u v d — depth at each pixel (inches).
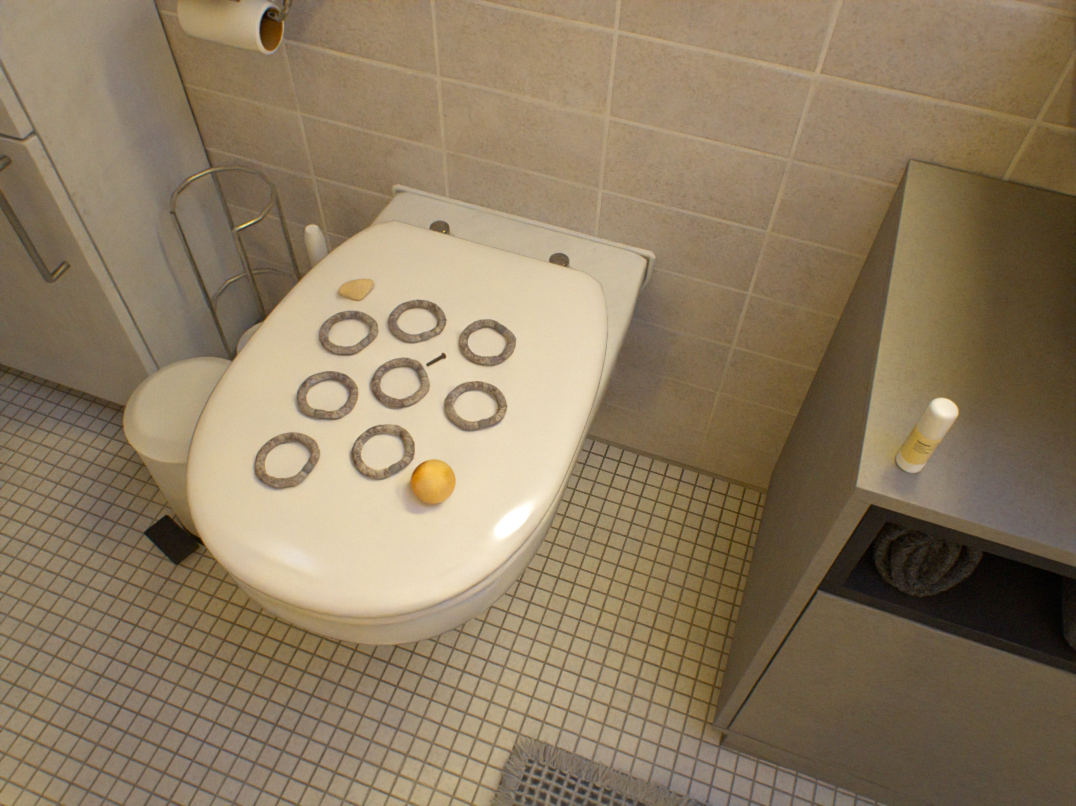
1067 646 27.75
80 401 56.46
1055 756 32.40
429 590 29.32
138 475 53.17
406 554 29.85
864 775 40.22
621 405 52.18
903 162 34.06
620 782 42.66
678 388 49.14
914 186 32.68
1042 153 31.89
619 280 41.02
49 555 49.77
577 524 51.89
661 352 47.36
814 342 42.88
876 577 29.05
